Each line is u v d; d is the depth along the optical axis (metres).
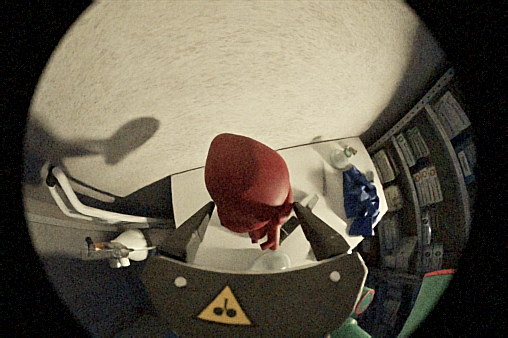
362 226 0.286
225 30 0.073
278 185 0.099
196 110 0.182
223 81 0.148
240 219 0.097
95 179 0.180
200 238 0.079
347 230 0.300
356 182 0.369
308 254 0.277
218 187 0.100
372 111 0.276
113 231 0.712
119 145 0.157
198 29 0.062
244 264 0.266
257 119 0.250
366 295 0.119
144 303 0.436
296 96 0.206
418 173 0.204
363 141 0.609
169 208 0.842
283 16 0.058
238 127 0.259
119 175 0.239
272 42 0.098
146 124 0.158
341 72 0.142
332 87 0.184
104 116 0.086
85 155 0.099
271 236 0.117
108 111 0.086
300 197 0.345
